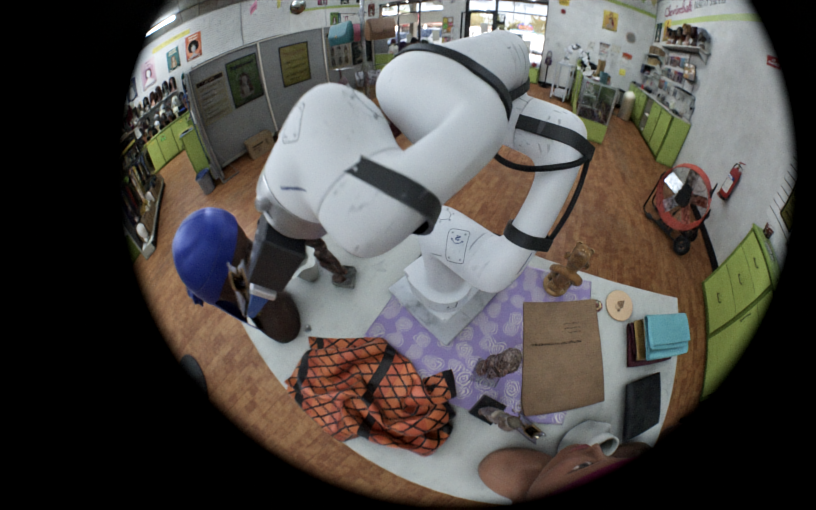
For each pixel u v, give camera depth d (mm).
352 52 3560
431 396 251
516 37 222
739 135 929
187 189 1538
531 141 257
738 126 941
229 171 2008
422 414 234
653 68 3743
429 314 428
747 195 735
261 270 119
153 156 1410
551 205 233
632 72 4490
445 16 6238
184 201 1348
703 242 1318
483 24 6008
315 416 169
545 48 5492
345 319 398
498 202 1909
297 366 255
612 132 3517
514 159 2497
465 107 144
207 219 180
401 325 410
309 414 169
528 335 392
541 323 414
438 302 389
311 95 111
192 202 1389
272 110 2560
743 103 802
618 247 1466
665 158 2615
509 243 245
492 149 158
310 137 105
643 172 2437
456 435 199
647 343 261
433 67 152
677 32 2038
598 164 2523
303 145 105
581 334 374
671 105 2510
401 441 167
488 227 1675
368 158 114
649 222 1668
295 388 205
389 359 333
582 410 210
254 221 1450
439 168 122
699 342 524
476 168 151
